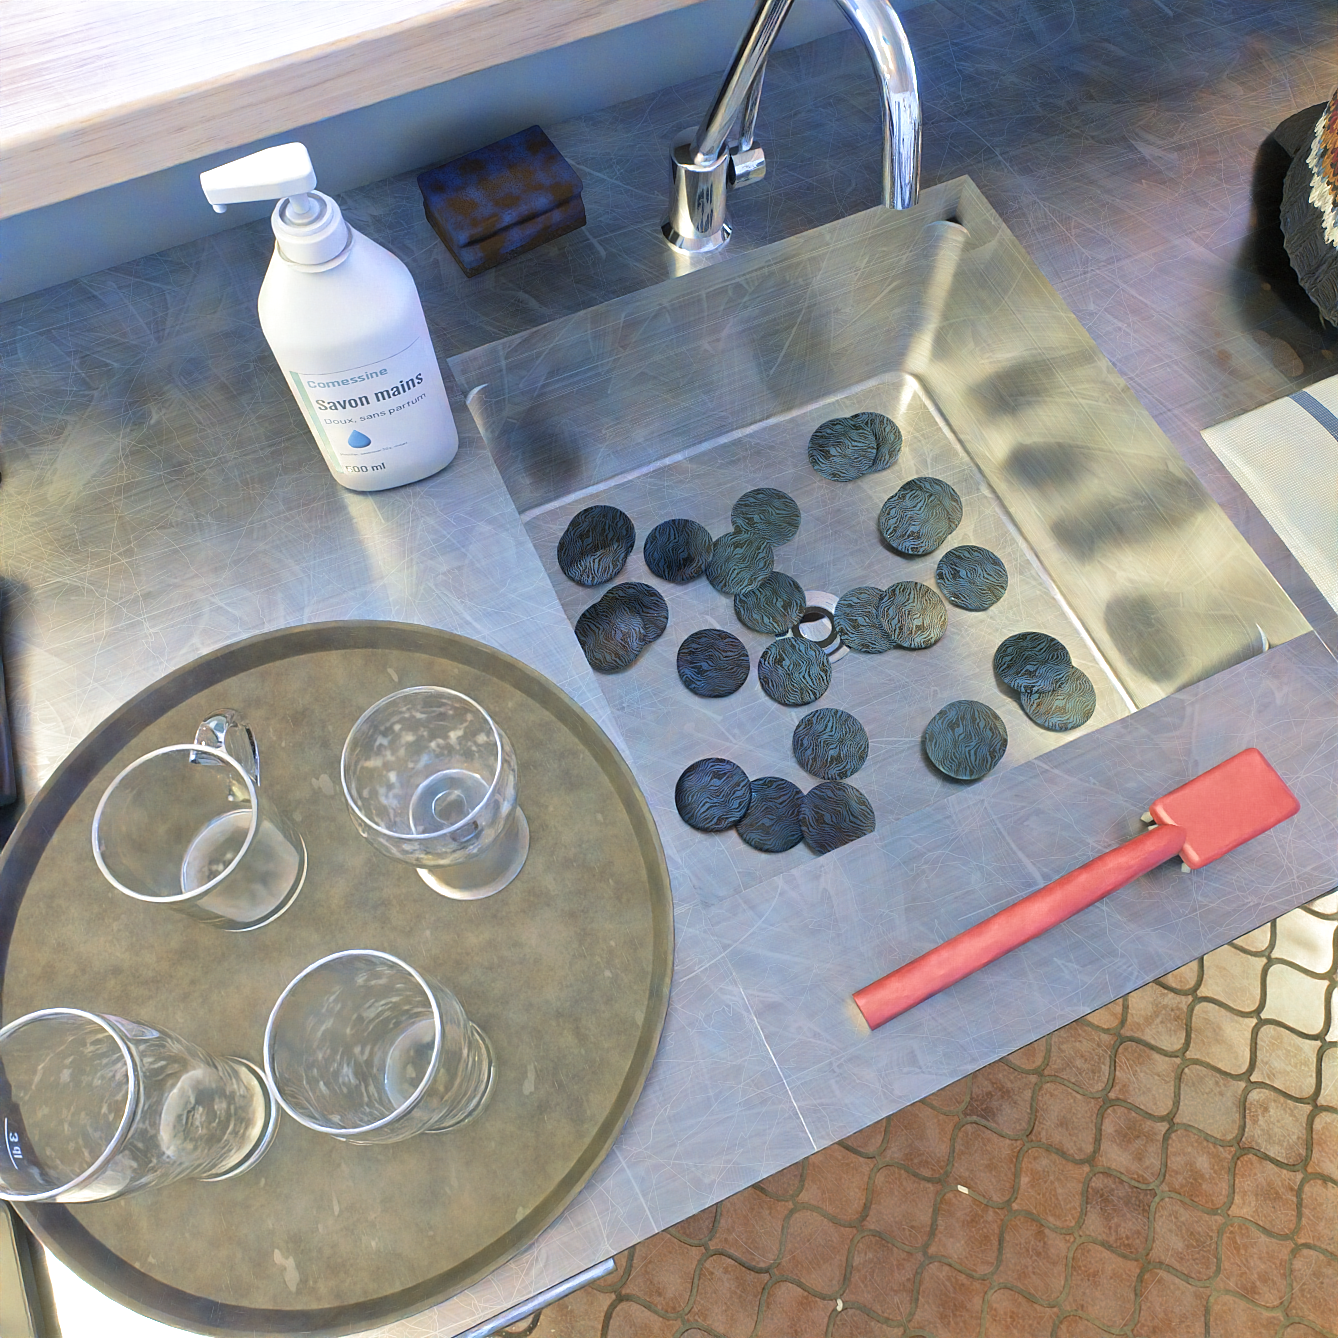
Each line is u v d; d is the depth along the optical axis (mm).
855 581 914
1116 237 791
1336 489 704
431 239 790
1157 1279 1326
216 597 677
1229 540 707
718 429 958
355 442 655
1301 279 756
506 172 761
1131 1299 1317
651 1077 568
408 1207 540
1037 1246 1340
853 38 872
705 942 595
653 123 835
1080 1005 583
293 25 558
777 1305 1315
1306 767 635
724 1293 1319
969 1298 1318
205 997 579
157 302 767
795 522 927
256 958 587
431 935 592
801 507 942
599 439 898
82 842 612
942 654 888
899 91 484
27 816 601
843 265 845
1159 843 576
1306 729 644
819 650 882
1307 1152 1382
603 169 817
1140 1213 1354
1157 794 628
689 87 850
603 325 787
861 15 482
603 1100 560
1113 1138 1387
